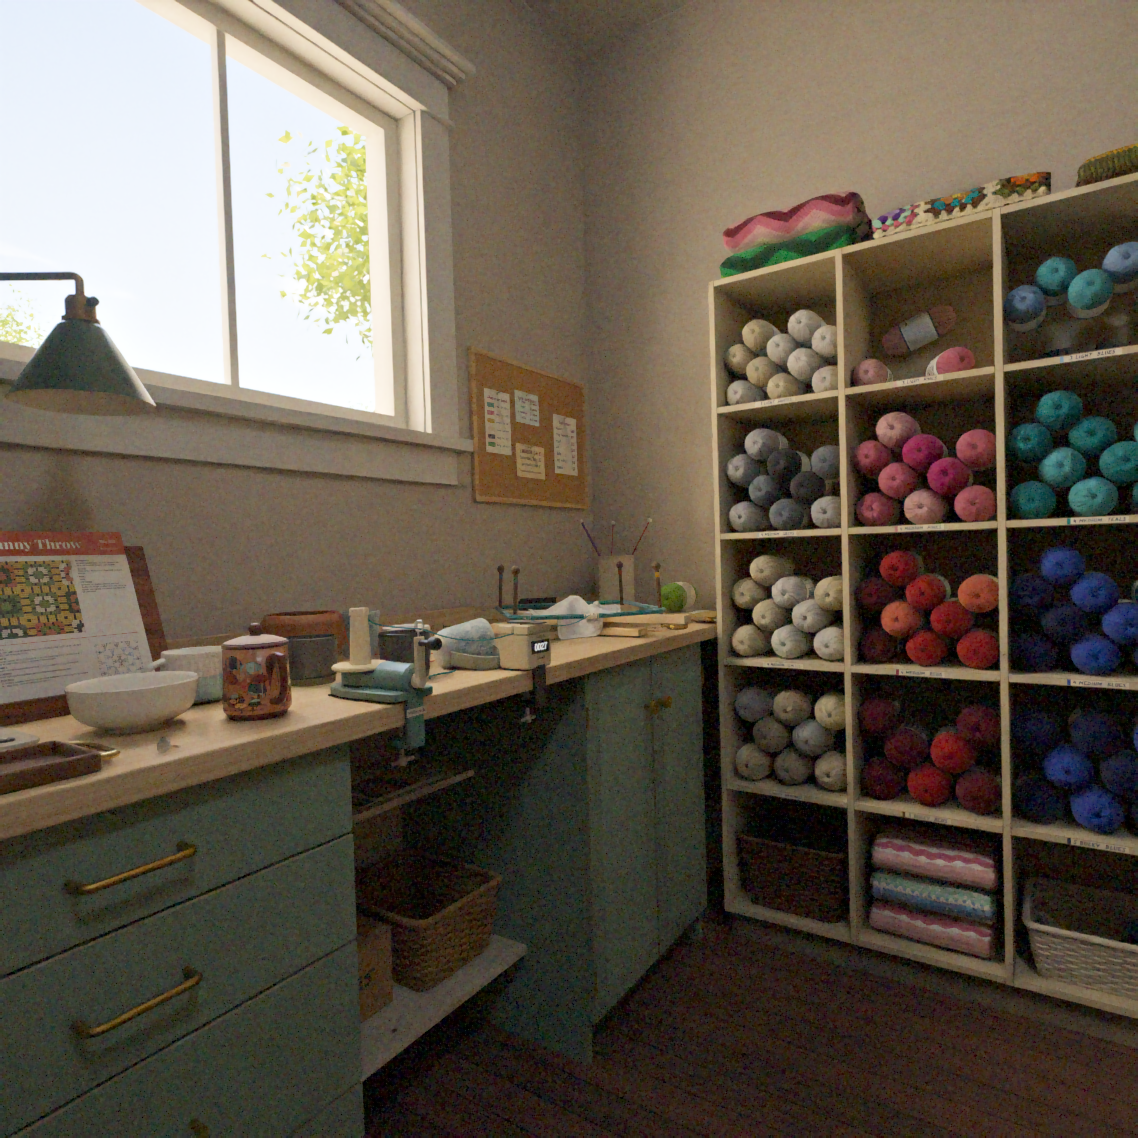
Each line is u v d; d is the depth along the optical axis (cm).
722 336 201.0
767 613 194.4
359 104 186.0
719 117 232.8
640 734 169.0
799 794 188.1
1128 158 146.3
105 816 73.7
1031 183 156.3
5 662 101.8
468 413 209.4
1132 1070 146.5
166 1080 78.4
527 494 230.7
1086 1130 131.9
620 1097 143.5
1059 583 158.7
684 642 184.3
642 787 169.4
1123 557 176.4
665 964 189.4
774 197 223.8
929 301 198.1
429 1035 164.0
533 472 233.0
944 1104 139.1
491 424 215.9
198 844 81.7
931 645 171.9
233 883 85.3
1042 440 157.5
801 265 183.6
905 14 201.6
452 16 205.9
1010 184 158.0
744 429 214.5
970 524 163.9
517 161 230.4
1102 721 156.2
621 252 254.7
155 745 83.2
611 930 156.8
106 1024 70.4
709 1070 150.2
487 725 164.7
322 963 95.3
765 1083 146.0
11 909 67.0
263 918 88.3
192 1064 80.8
